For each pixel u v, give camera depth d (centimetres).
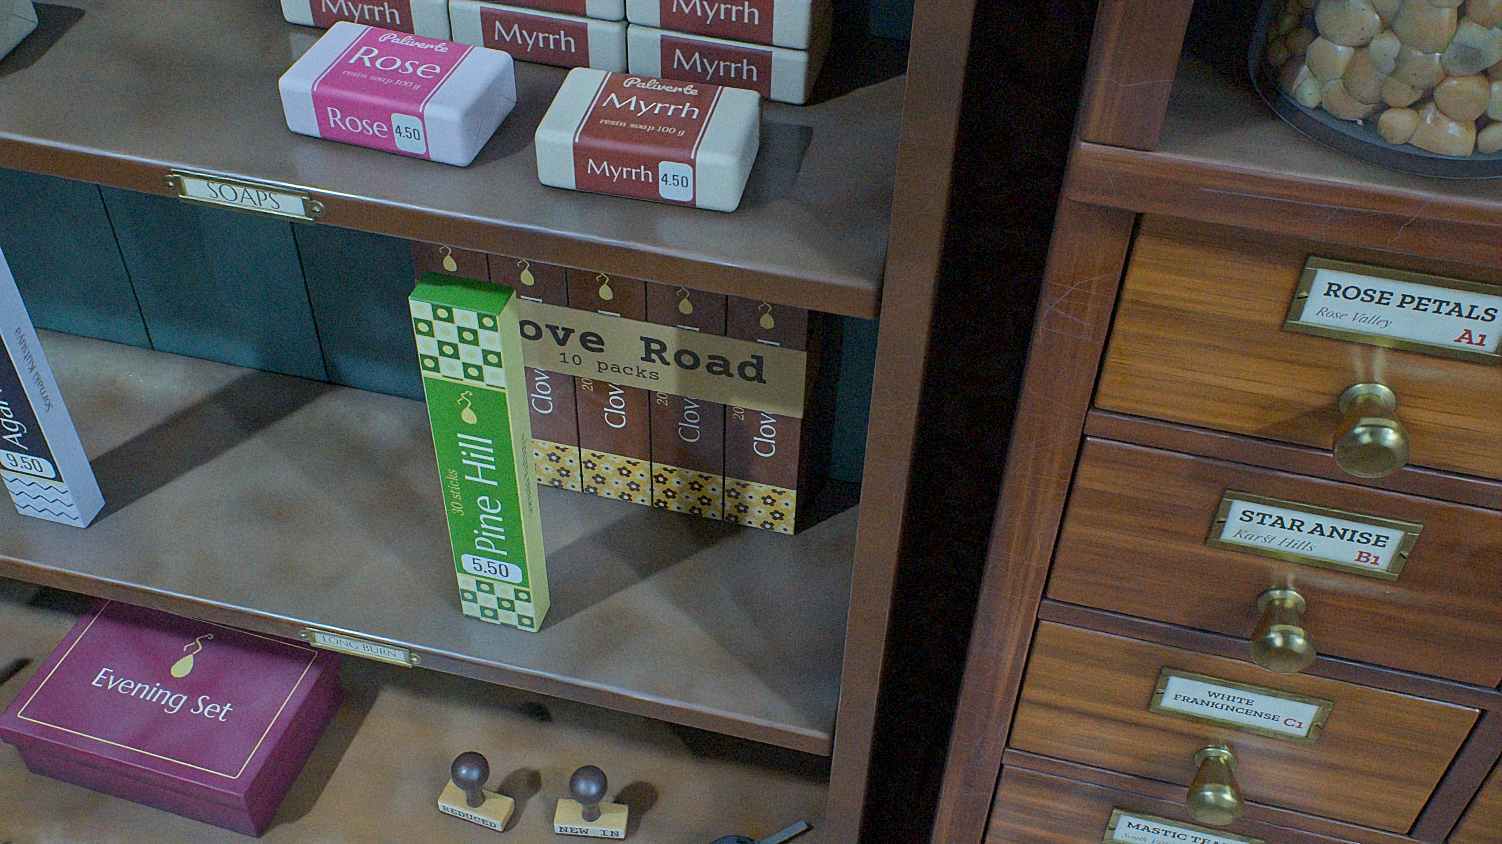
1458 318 50.0
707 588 87.7
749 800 111.9
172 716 108.4
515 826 109.9
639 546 89.9
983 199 80.4
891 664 86.6
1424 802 67.3
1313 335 51.8
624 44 68.2
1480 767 64.9
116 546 88.9
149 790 108.4
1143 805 72.5
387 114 62.8
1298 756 67.2
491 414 73.4
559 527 90.8
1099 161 47.6
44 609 123.2
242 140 64.9
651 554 89.4
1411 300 49.9
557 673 83.0
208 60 69.5
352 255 91.4
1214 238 50.2
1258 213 47.5
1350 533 57.5
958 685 88.8
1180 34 44.2
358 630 84.9
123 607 115.4
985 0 55.2
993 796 76.8
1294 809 69.9
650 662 83.7
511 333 70.8
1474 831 67.8
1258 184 46.8
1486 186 46.1
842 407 90.2
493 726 116.0
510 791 111.9
